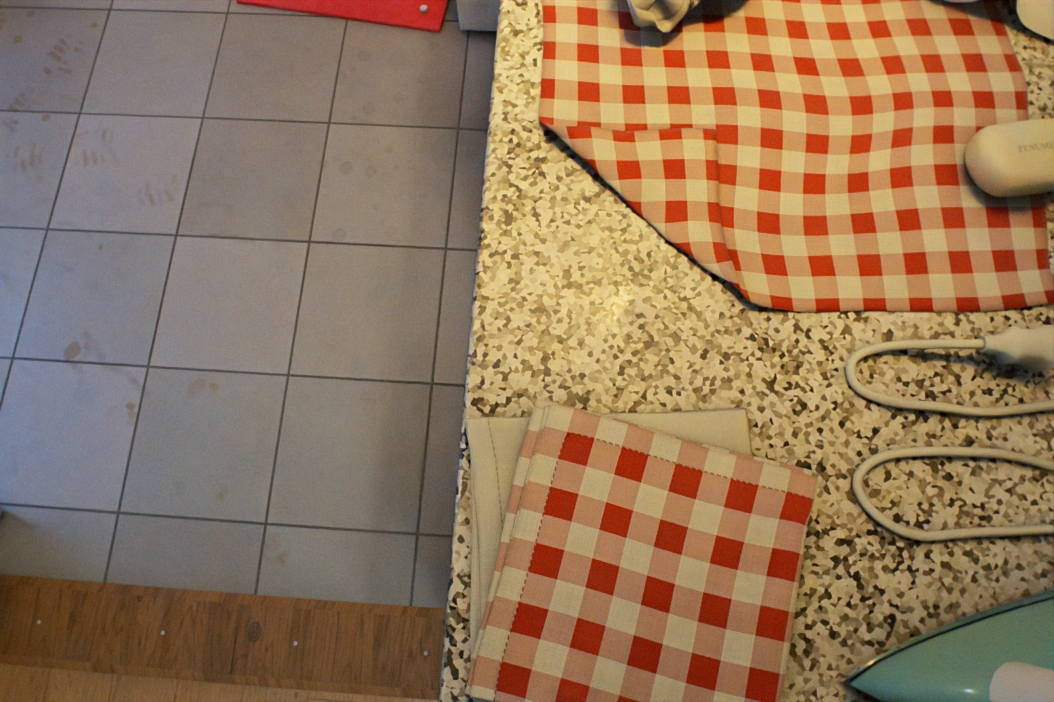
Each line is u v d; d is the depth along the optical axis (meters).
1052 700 0.307
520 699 0.378
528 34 0.520
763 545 0.403
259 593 1.257
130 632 1.233
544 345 0.453
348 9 1.593
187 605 1.246
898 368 0.450
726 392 0.445
